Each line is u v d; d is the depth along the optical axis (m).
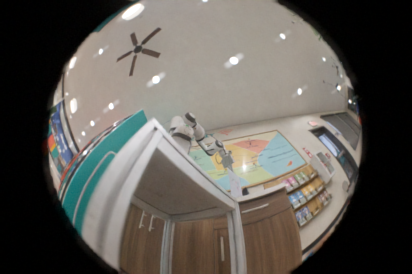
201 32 1.396
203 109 2.446
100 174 0.588
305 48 0.985
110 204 0.059
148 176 0.274
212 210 0.371
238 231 0.242
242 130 2.374
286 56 1.473
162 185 0.294
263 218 0.419
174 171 0.202
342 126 0.981
